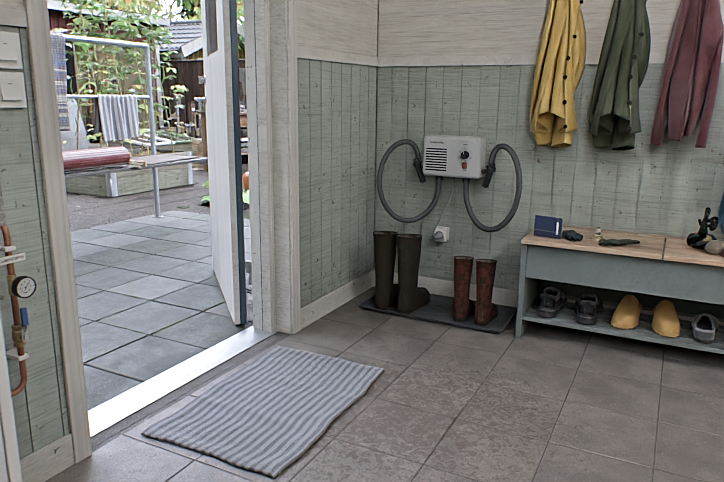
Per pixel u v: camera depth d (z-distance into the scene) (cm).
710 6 238.7
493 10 289.8
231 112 262.3
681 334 254.1
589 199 286.8
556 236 264.4
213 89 307.1
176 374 234.1
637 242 256.0
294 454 181.8
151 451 184.4
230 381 227.7
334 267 306.0
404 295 300.7
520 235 305.2
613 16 254.5
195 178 789.7
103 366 241.4
